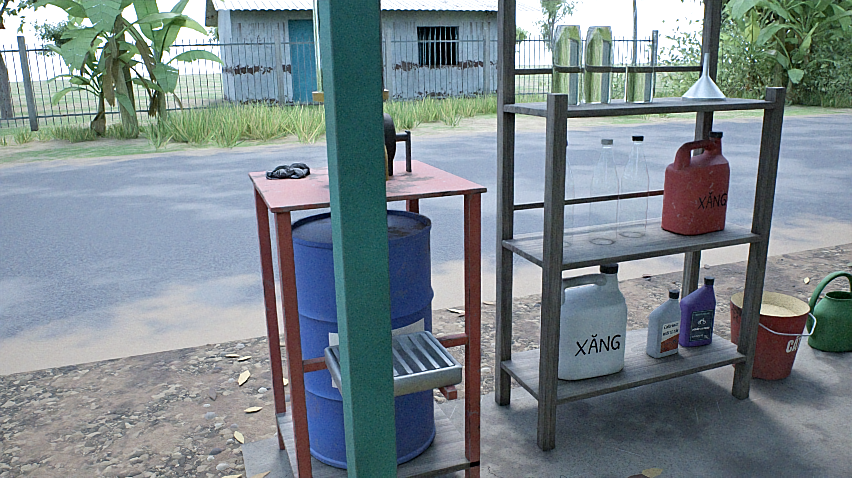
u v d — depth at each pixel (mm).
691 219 1949
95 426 2027
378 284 828
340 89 751
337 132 763
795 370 2289
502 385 2092
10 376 2365
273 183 1538
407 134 1630
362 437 875
